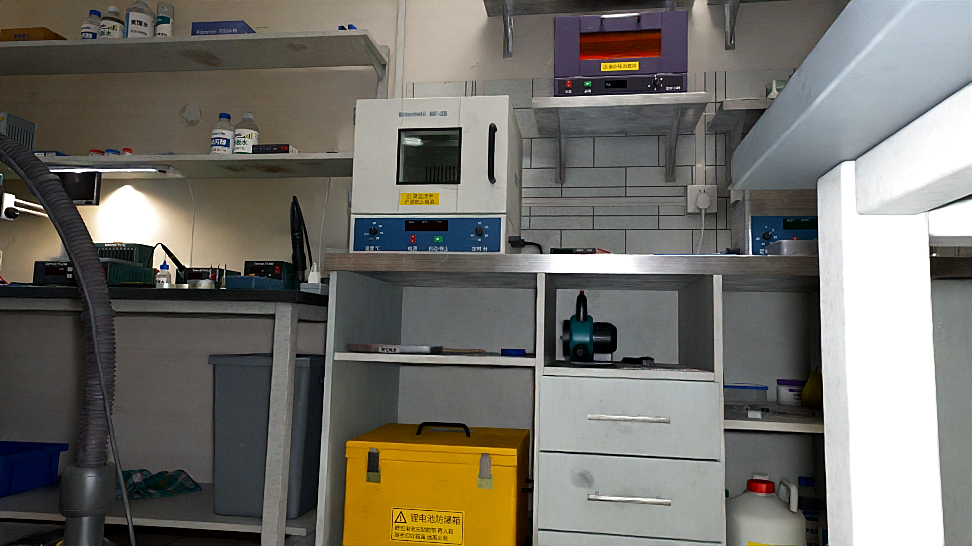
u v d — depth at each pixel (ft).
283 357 5.070
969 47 0.711
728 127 6.601
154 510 5.906
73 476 2.521
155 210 7.584
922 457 1.067
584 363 5.536
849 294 1.109
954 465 4.338
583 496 4.652
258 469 5.733
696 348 5.442
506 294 6.837
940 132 0.853
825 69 0.841
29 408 7.548
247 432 5.767
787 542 4.675
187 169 7.047
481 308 6.860
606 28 6.017
